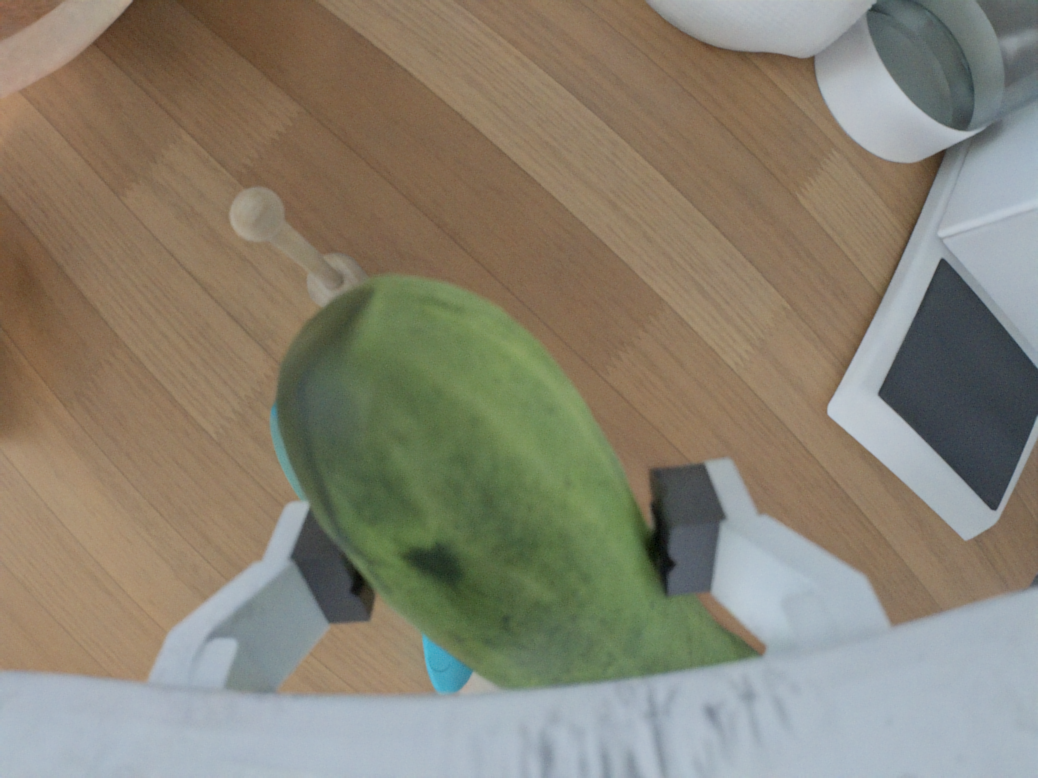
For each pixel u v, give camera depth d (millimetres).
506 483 72
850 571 74
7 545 210
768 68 247
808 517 248
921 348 229
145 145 217
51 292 213
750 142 245
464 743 54
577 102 237
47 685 61
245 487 223
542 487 76
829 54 229
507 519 73
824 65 235
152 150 218
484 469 71
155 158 218
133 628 217
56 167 212
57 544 213
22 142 210
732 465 99
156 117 218
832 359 249
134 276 218
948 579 258
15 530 211
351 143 227
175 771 51
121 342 217
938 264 233
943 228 222
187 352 221
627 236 239
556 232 236
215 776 50
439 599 77
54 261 213
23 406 212
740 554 86
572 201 237
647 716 54
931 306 230
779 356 246
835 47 224
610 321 238
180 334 220
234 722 57
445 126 231
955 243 221
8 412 211
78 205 214
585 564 82
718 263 243
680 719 53
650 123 240
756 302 245
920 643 54
